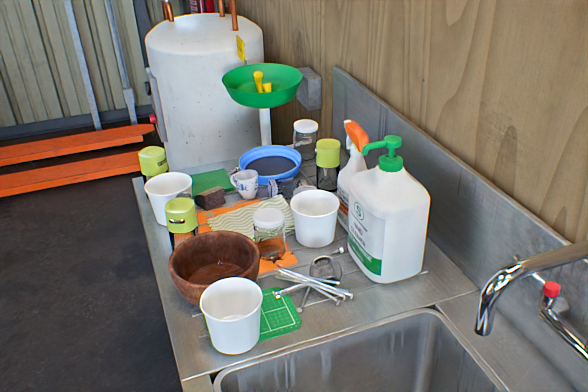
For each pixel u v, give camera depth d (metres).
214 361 1.032
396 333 1.129
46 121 3.919
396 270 1.171
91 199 3.185
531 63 0.954
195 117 2.116
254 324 1.022
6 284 2.594
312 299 1.156
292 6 1.988
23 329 2.353
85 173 3.277
